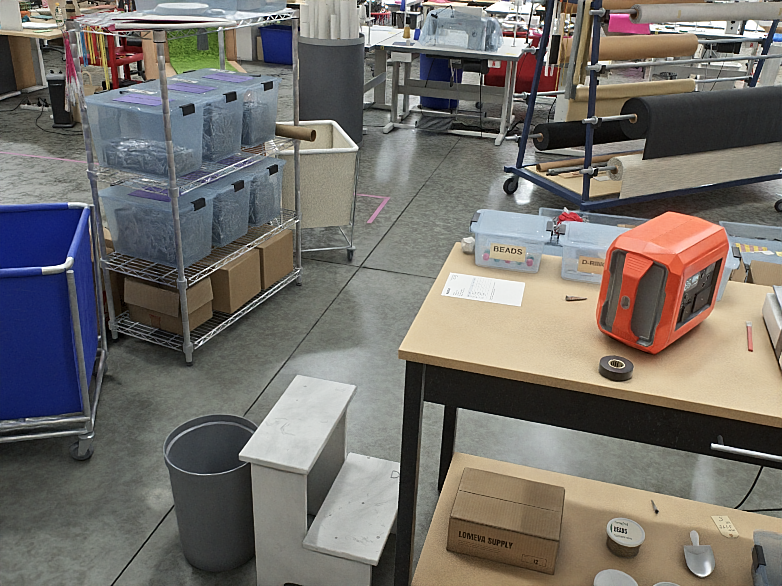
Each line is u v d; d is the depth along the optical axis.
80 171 5.479
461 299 1.896
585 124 5.415
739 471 2.744
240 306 3.503
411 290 3.958
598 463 2.753
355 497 2.181
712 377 1.614
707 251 1.642
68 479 2.567
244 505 2.166
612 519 2.184
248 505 2.181
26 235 2.822
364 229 4.693
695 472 2.729
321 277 4.056
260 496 2.024
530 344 1.709
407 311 3.747
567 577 2.063
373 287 3.972
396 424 2.915
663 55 5.379
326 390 2.220
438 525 2.219
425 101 7.713
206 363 3.250
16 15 6.428
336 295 3.873
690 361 1.670
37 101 7.310
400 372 3.247
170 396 3.022
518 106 7.937
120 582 2.187
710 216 5.150
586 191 4.723
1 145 5.974
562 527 2.232
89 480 2.566
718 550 2.174
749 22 9.034
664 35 5.352
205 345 3.383
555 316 1.835
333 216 4.104
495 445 2.823
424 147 6.399
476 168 5.922
